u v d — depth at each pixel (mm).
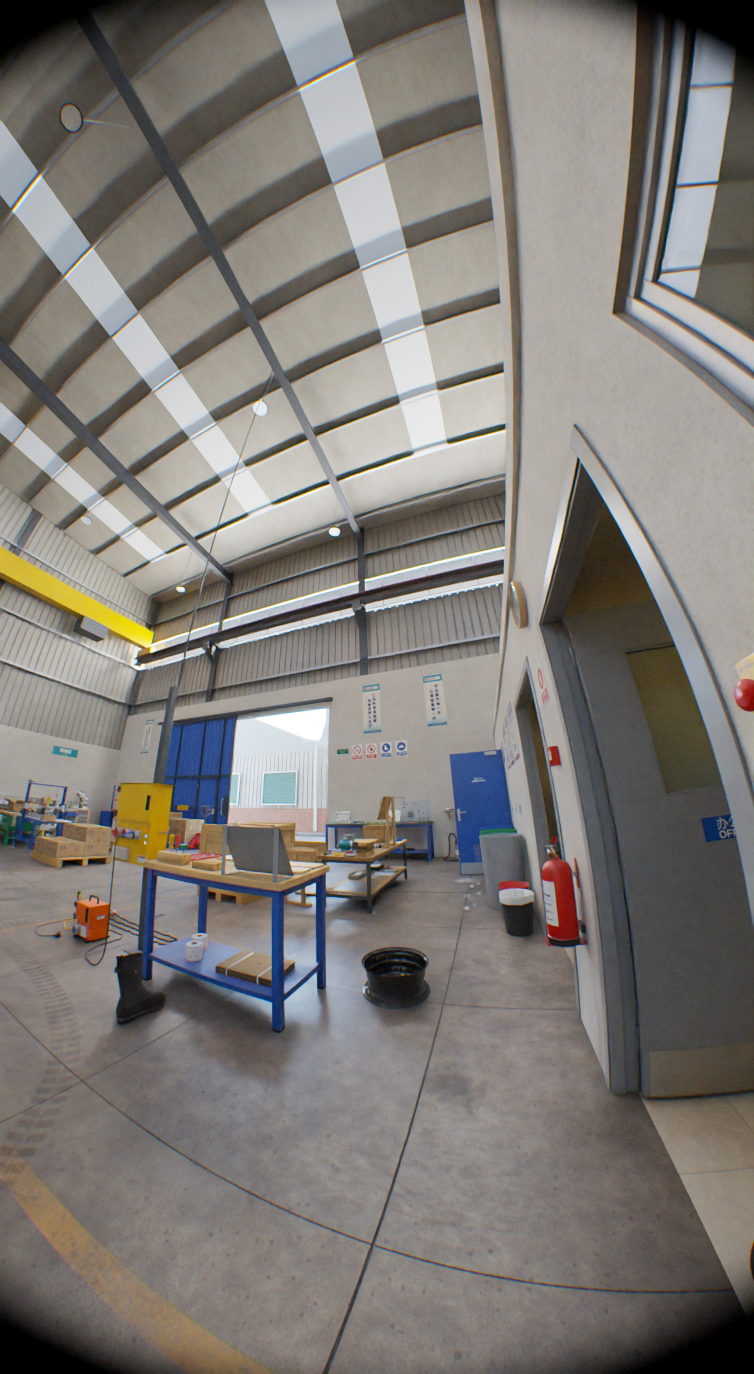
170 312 5133
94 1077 836
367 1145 708
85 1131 604
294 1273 334
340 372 6641
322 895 1969
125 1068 923
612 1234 342
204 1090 893
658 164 193
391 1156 665
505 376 1010
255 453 8460
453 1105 853
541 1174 544
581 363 559
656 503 478
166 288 4633
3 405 5996
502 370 6444
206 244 3886
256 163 3100
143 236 3807
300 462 8796
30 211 2886
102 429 7234
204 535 11037
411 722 7931
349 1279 327
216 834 3906
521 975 1743
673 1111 620
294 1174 598
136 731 11680
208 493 9536
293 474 9140
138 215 3482
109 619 11097
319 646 9996
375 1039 1268
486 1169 591
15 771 7920
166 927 2568
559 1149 611
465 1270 334
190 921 2789
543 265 527
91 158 2505
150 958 1694
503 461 8642
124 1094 795
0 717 7844
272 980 1413
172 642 12978
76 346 5306
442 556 9596
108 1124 655
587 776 1218
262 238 4179
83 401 6467
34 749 8574
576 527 931
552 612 1404
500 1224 429
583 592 1824
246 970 1578
